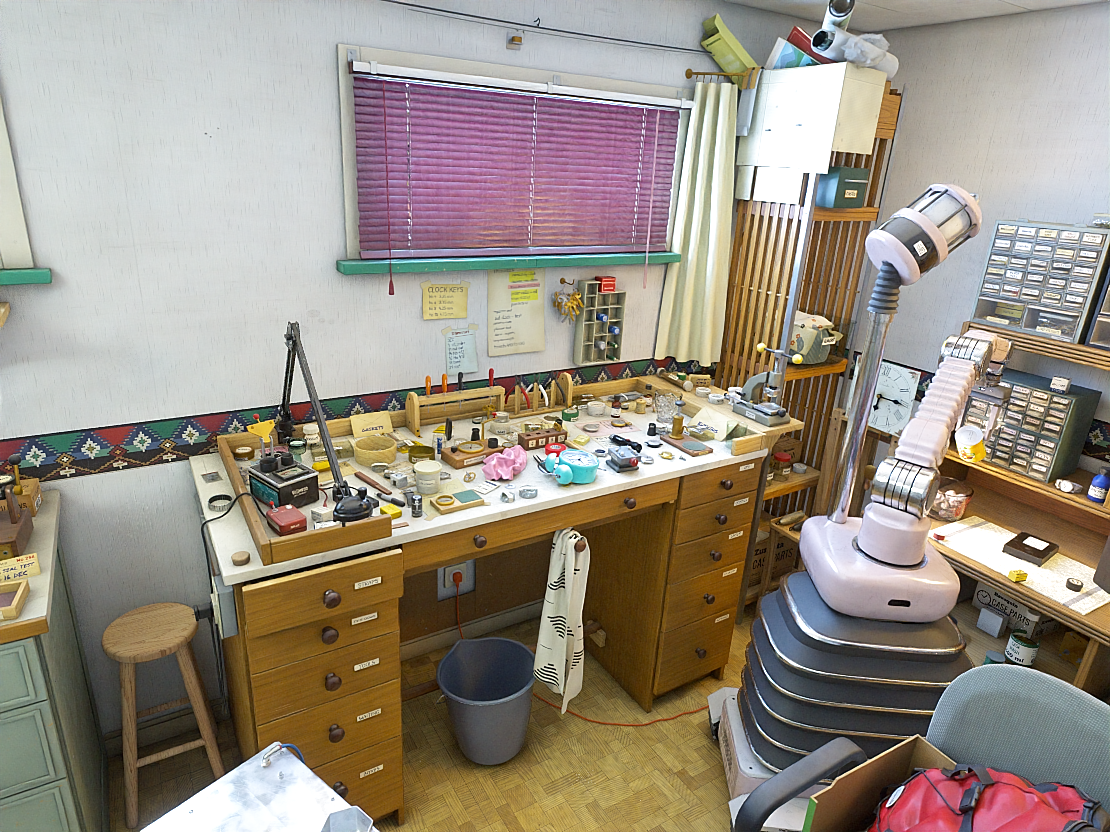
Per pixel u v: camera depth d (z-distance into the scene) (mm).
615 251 2367
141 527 1903
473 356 2268
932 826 1031
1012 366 2445
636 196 2353
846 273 2591
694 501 2079
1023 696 1160
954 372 1750
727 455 2105
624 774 2094
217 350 1860
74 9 1494
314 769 1663
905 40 2609
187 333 1809
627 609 2346
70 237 1617
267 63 1711
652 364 2695
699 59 2362
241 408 1941
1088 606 1851
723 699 2202
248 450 1903
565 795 2014
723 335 2656
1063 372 2314
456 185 2012
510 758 2089
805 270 2983
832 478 2643
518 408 2317
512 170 2090
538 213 2181
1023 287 2140
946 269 2594
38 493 1674
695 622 2277
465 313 2204
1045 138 2267
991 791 1047
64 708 1447
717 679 2504
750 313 2527
